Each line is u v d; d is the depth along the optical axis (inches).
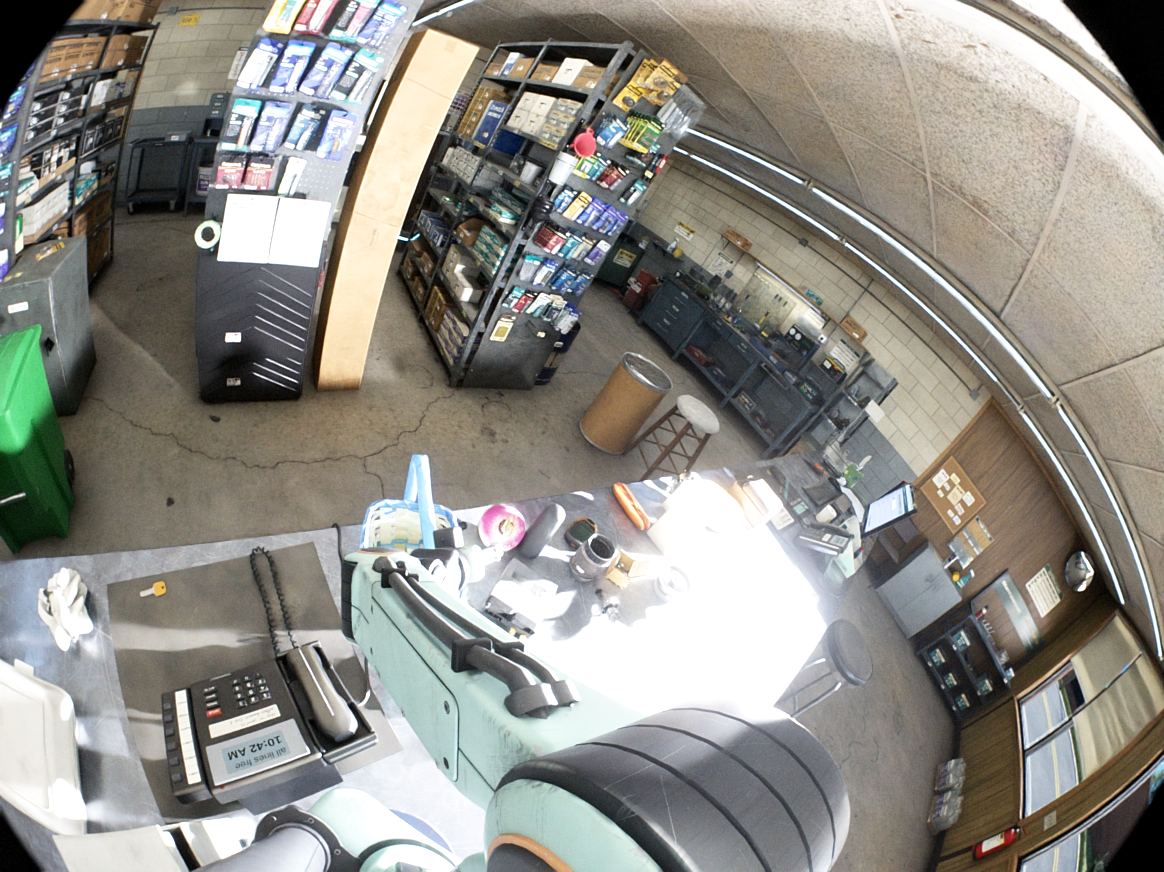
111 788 6.11
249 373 66.80
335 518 66.86
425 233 122.09
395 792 16.37
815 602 49.00
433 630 4.98
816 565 56.55
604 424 119.15
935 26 11.66
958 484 136.38
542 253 90.95
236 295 52.84
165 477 50.46
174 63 50.59
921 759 89.17
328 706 14.21
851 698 97.42
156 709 11.35
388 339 110.91
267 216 45.50
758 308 208.95
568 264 97.26
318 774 13.80
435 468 87.40
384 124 50.97
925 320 136.20
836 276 172.84
